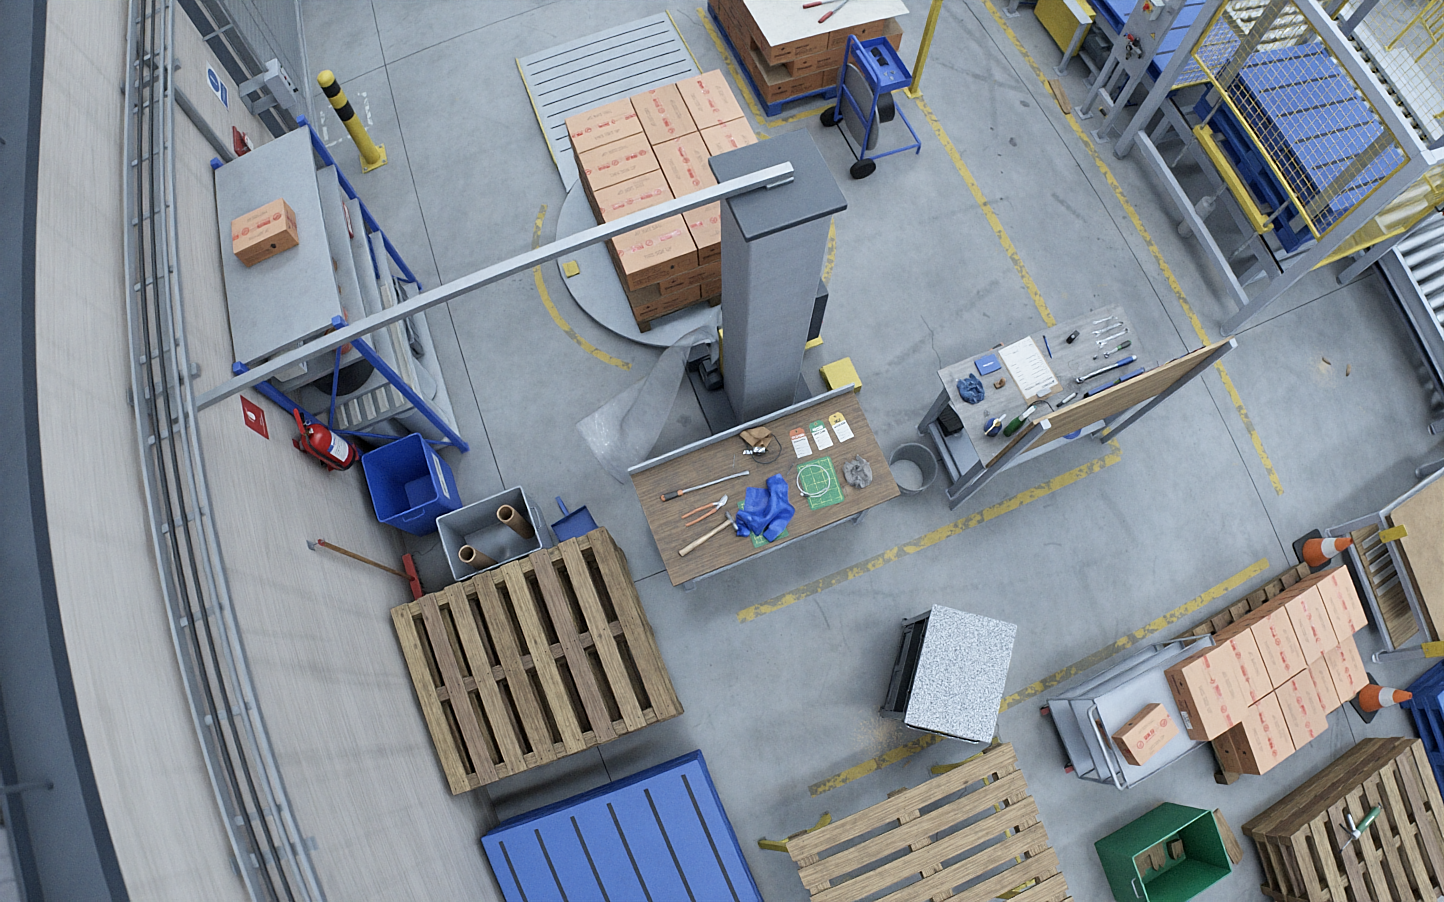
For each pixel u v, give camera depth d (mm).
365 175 5640
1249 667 4238
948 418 4870
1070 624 4845
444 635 4097
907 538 4979
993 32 6038
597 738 3978
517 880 3912
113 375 2253
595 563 4668
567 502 5019
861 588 4900
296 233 3409
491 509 4698
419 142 5711
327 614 3413
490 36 5985
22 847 1417
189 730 2049
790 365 4280
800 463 4223
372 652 3760
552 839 3974
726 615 4854
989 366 4342
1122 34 4948
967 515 5017
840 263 5450
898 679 4477
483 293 5379
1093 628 4838
